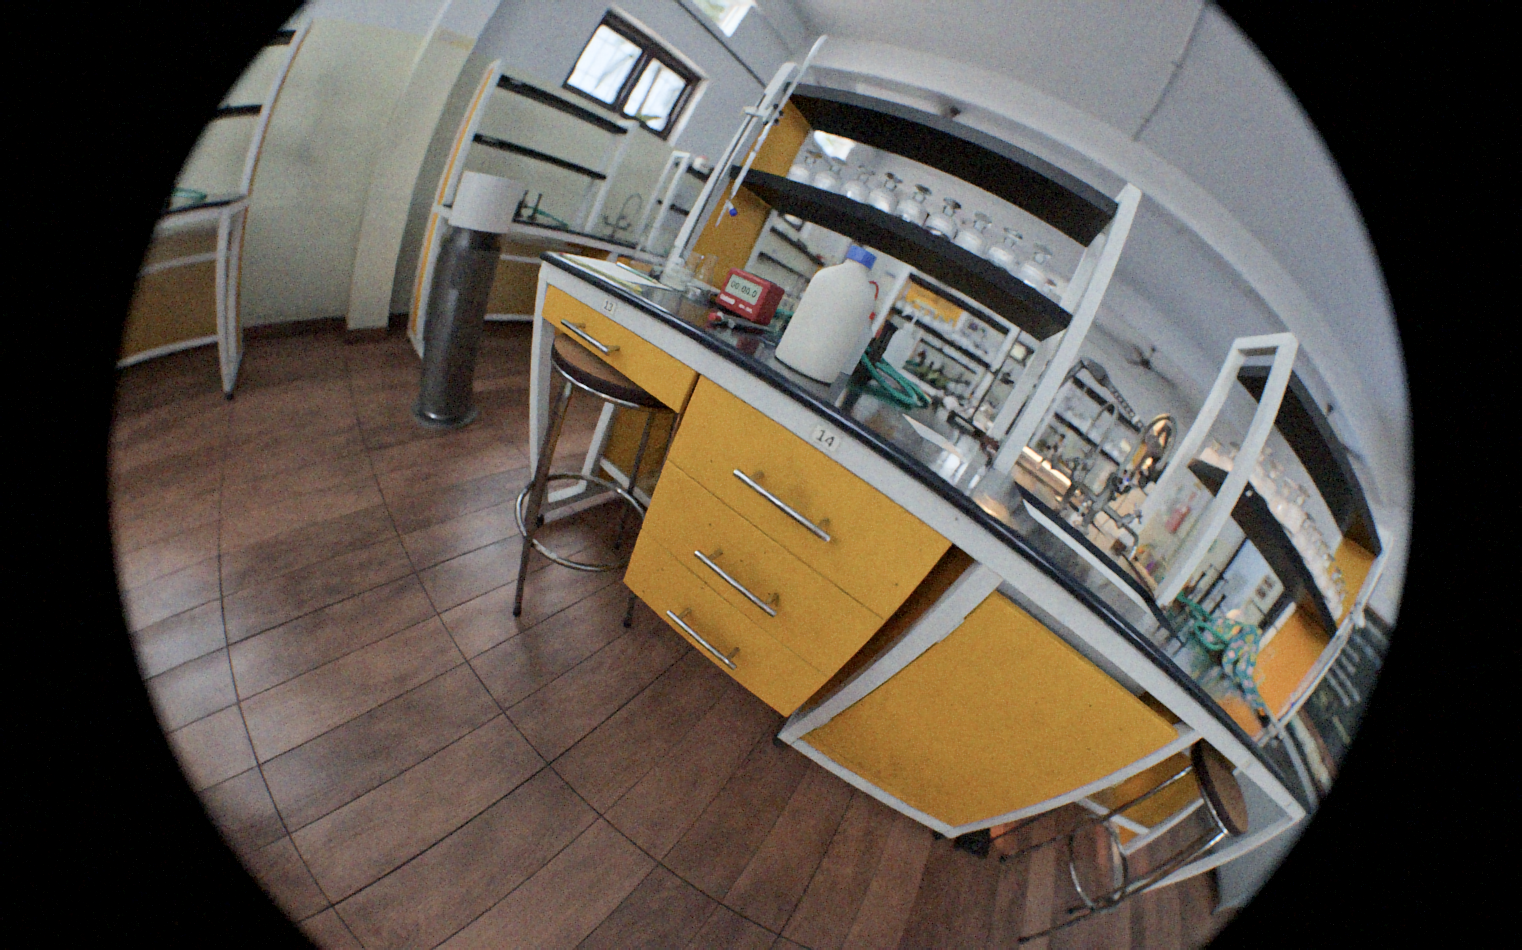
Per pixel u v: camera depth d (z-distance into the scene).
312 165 0.648
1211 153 0.844
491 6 0.675
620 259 2.053
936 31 1.594
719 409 0.576
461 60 0.820
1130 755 0.366
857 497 0.508
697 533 0.642
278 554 0.491
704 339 0.539
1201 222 1.307
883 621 0.524
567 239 1.666
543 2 0.917
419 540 0.842
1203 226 1.308
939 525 0.460
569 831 0.488
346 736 0.361
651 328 0.600
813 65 2.401
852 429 0.471
